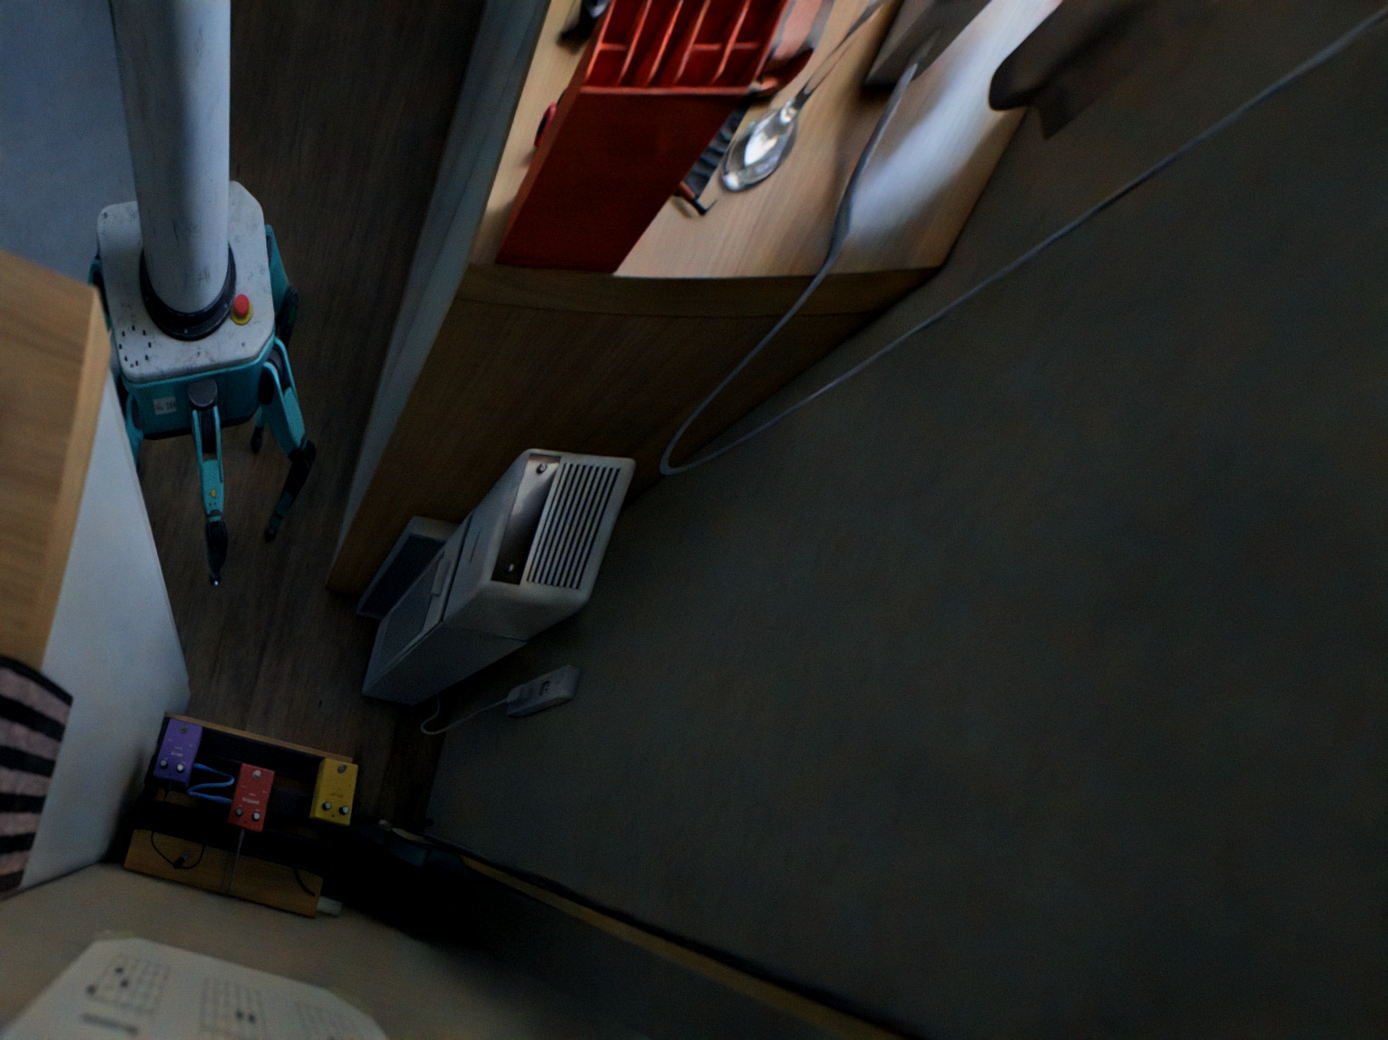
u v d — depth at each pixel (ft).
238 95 3.822
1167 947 1.042
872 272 1.698
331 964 1.364
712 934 1.544
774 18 1.448
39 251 3.772
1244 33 1.447
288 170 3.800
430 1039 1.001
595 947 1.882
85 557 1.154
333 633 3.633
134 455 2.653
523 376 1.978
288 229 3.783
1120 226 1.441
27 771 1.060
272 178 3.799
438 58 3.816
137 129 1.857
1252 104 1.288
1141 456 1.249
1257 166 1.330
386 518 2.782
